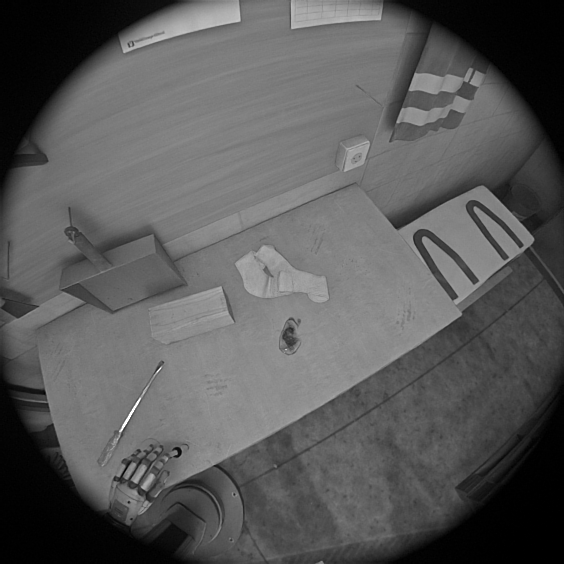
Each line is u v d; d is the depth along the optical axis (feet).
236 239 2.861
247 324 2.478
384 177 3.460
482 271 4.113
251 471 4.388
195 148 1.738
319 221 2.957
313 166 2.493
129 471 1.439
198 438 2.081
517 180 6.848
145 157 1.604
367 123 2.325
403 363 5.148
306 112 1.920
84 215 1.701
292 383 2.266
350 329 2.458
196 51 1.227
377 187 3.602
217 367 2.319
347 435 4.630
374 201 3.924
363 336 2.431
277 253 2.752
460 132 3.371
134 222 1.996
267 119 1.818
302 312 2.525
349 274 2.689
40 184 1.348
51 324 2.460
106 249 2.065
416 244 4.285
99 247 2.007
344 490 4.251
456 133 3.346
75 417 2.109
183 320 2.191
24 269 1.743
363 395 4.914
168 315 2.211
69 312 2.517
